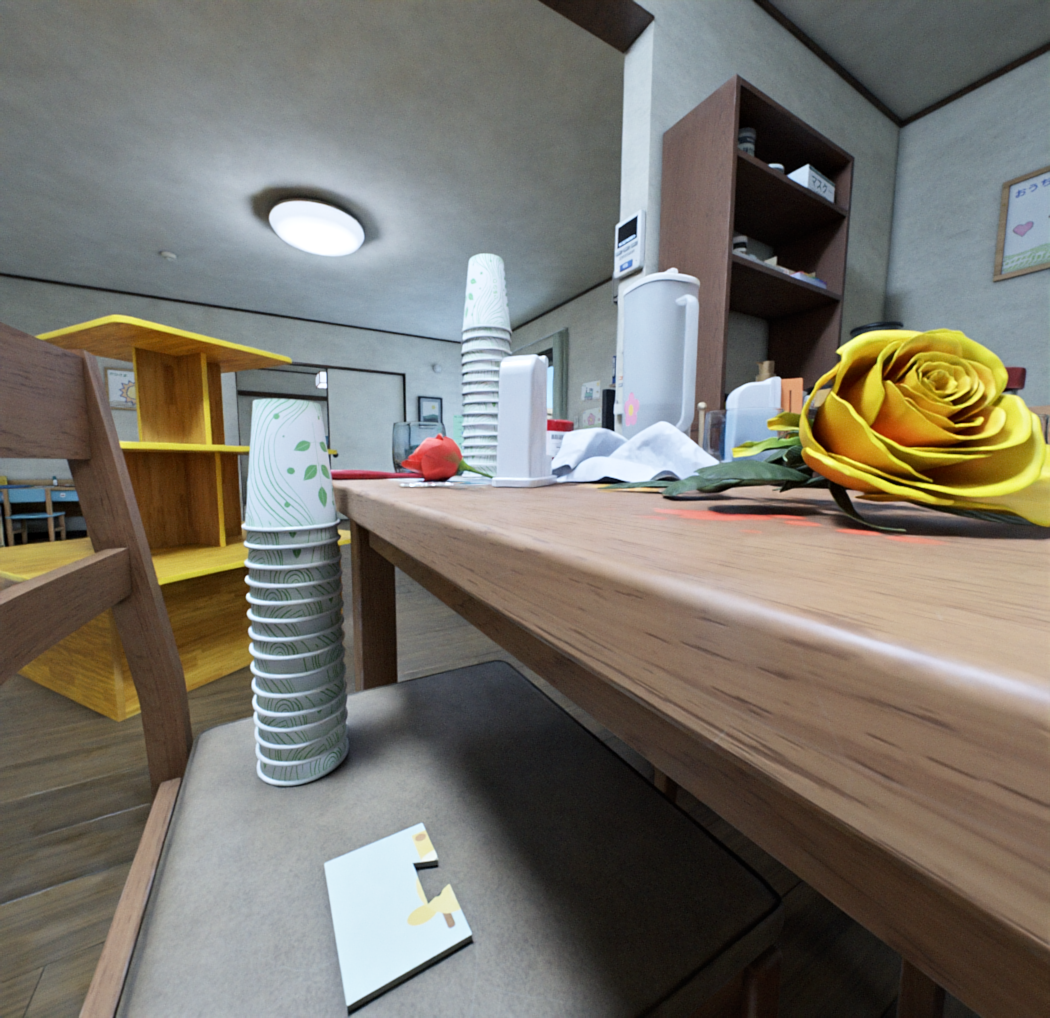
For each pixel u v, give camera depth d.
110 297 4.207
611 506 0.225
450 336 5.719
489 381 0.654
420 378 5.752
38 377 0.323
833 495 0.173
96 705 1.253
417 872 0.299
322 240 3.016
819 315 1.586
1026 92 1.783
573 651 0.110
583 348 4.270
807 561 0.099
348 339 5.280
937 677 0.050
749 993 0.276
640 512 0.198
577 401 4.387
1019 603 0.069
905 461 0.146
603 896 0.282
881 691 0.054
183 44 1.737
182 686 0.452
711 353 1.272
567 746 0.438
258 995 0.230
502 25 1.659
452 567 0.179
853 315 2.070
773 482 0.239
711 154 1.244
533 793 0.376
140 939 0.265
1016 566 0.094
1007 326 1.857
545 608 0.120
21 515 3.667
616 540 0.125
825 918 0.690
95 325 1.270
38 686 1.397
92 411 0.389
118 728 1.177
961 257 1.968
